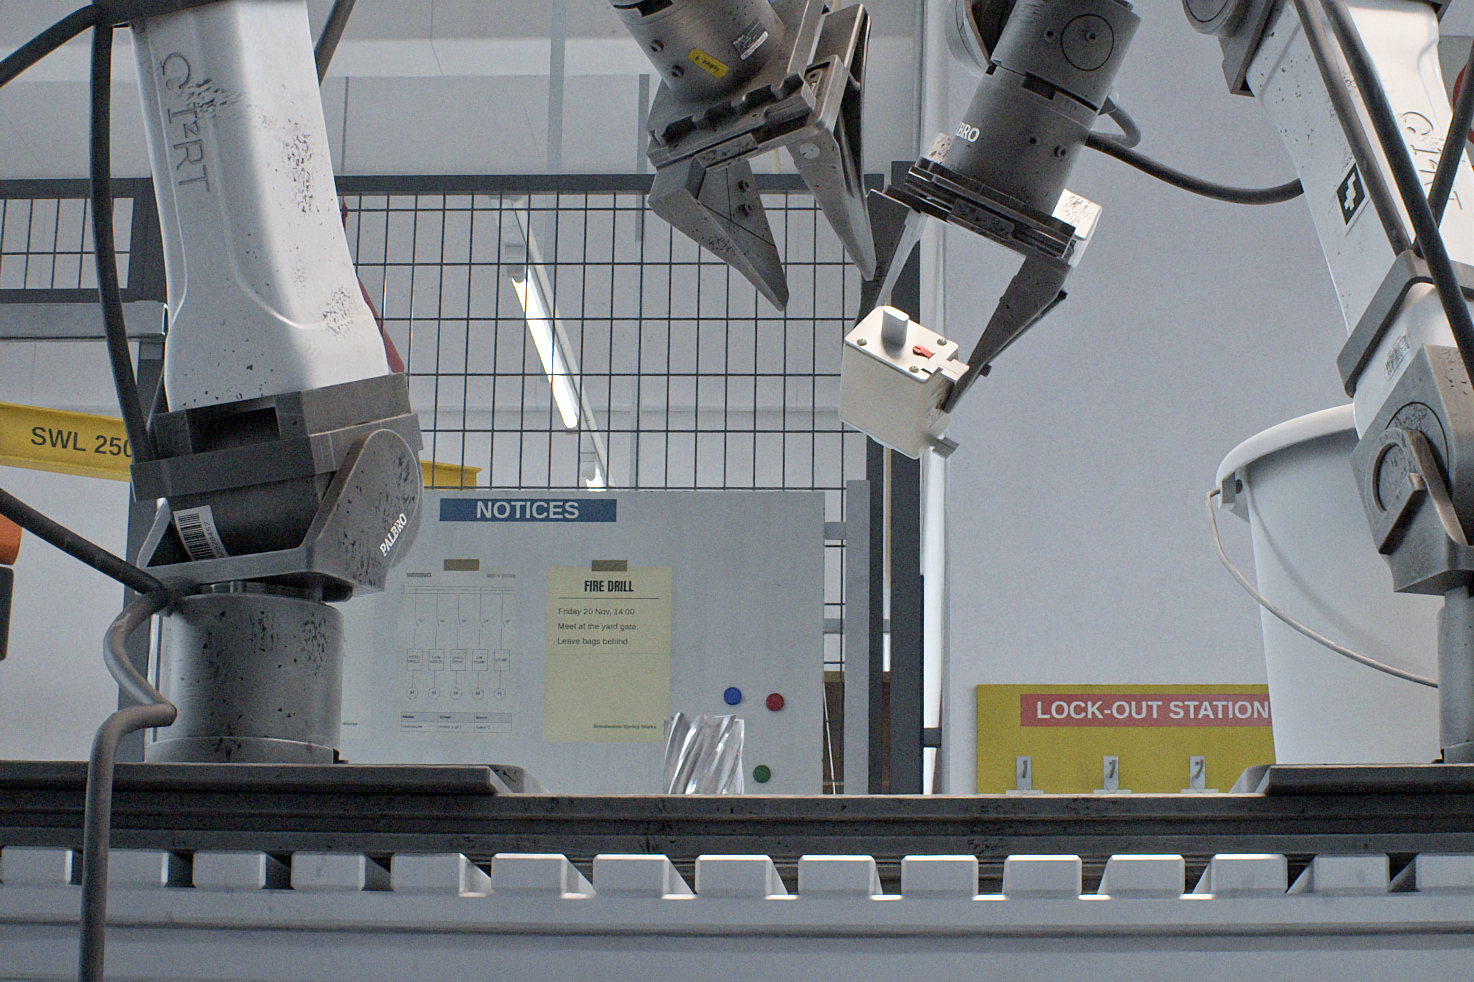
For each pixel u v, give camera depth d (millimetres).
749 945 977
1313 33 1171
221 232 1094
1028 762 4814
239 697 1061
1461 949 962
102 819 931
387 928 984
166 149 1104
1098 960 969
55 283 11552
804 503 5442
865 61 1432
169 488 1105
